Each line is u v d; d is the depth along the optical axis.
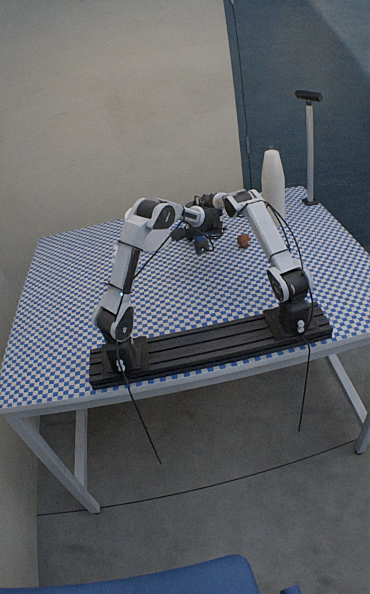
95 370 1.003
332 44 1.567
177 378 0.999
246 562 0.470
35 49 1.358
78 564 1.320
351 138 1.895
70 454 1.783
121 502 1.556
